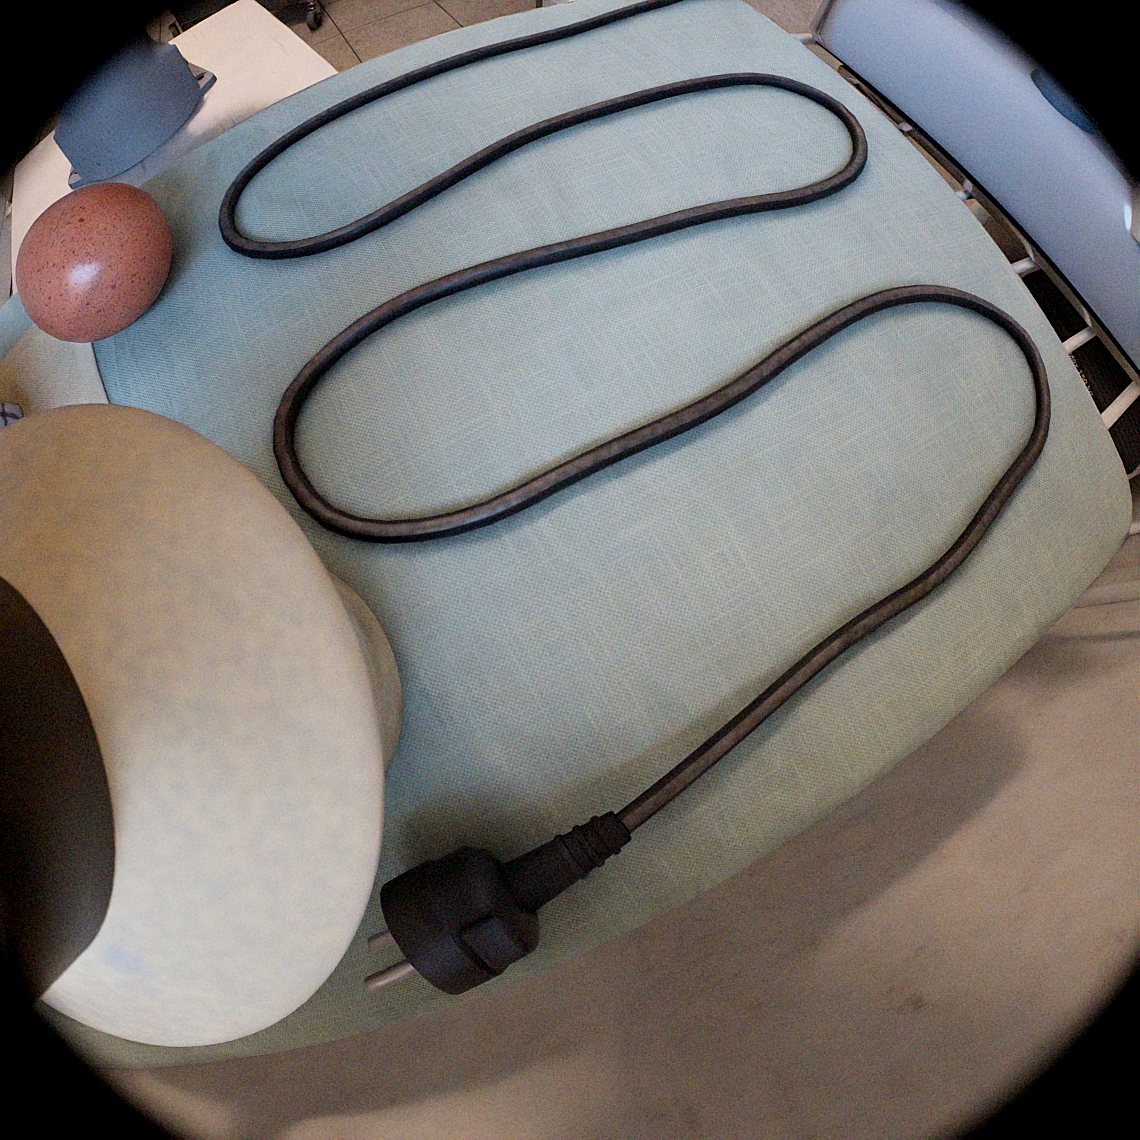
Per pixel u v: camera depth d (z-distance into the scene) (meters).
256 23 0.418
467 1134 0.271
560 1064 0.333
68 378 0.174
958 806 0.404
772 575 0.173
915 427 0.180
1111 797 0.266
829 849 0.473
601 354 0.179
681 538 0.173
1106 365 0.659
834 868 0.437
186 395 0.175
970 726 0.521
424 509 0.172
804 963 0.334
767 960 0.361
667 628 0.170
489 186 0.187
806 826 0.167
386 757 0.140
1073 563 0.177
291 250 0.176
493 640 0.168
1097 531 0.179
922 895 0.328
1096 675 0.416
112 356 0.176
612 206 0.187
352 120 0.191
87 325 0.146
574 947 0.159
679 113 0.195
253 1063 0.433
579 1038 0.361
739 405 0.179
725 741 0.156
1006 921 0.245
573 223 0.185
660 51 0.201
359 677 0.052
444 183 0.181
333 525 0.165
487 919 0.126
